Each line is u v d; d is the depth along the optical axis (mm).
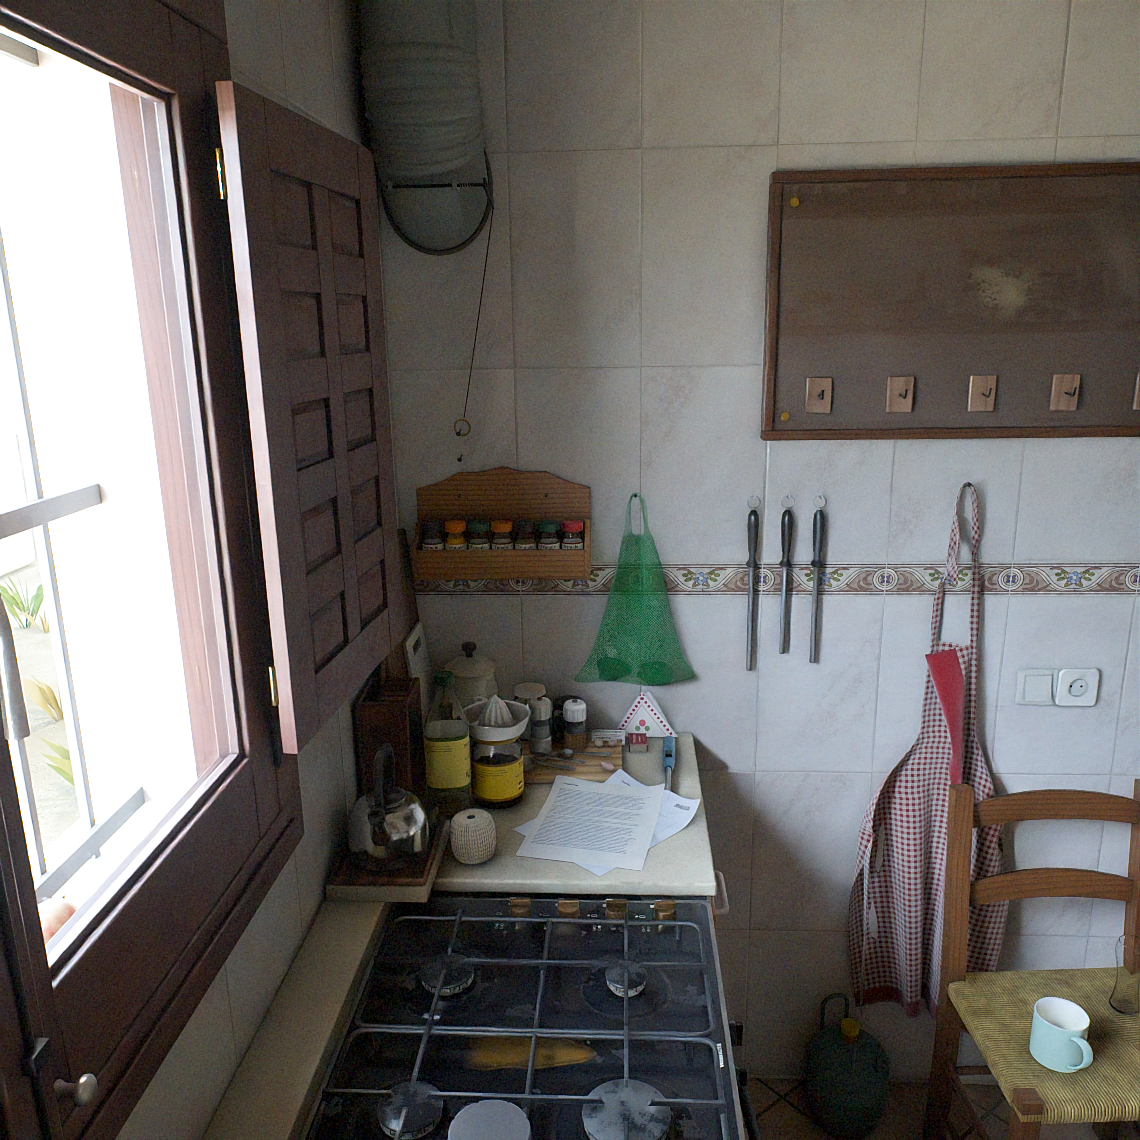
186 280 1030
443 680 1689
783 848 2199
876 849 2186
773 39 1775
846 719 2109
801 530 2007
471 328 1940
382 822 1503
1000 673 2062
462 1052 1247
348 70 1684
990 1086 2325
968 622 2038
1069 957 2229
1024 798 1993
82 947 824
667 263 1886
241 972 1210
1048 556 1992
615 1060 1229
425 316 1939
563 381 1957
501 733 1749
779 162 1828
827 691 2095
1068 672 2039
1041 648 2043
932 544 1999
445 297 1927
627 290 1904
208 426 1077
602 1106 1123
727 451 1974
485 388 1969
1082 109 1776
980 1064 2317
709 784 2168
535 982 1376
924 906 2214
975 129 1794
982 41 1756
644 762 1990
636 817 1770
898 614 2042
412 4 1610
